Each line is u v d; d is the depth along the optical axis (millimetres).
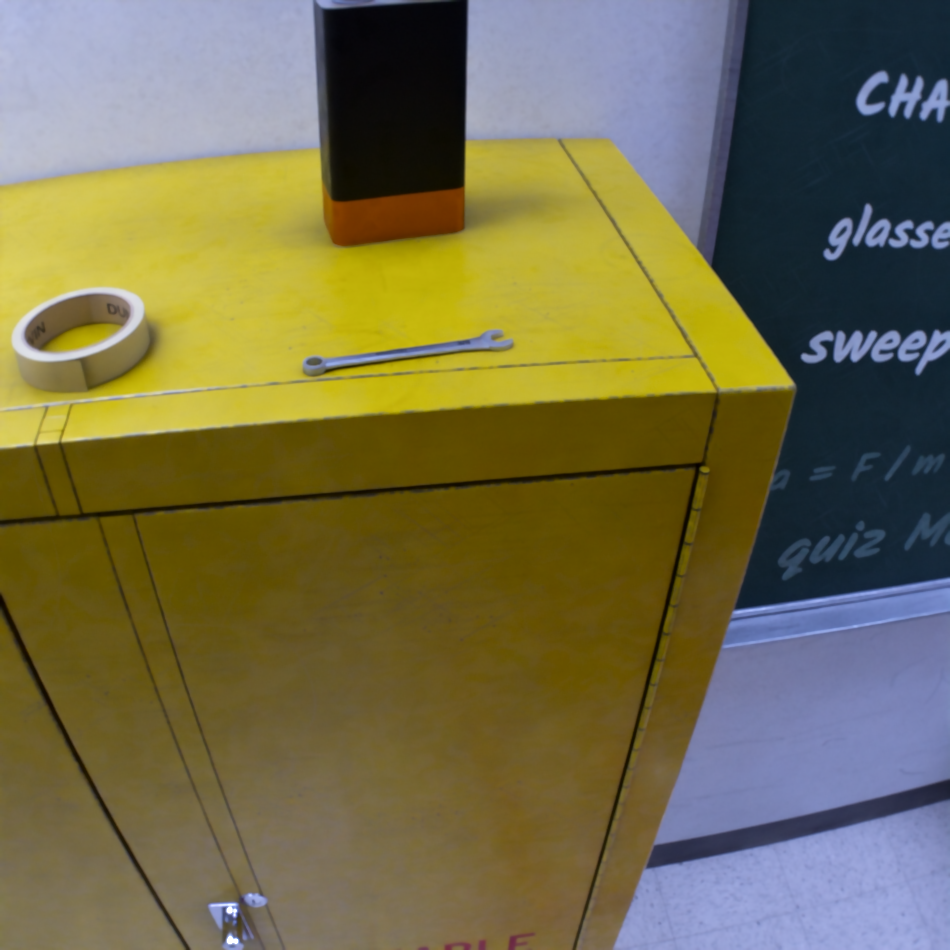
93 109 822
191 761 745
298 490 575
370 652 683
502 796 845
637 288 671
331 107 638
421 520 606
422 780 807
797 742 1783
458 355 596
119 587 606
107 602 613
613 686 757
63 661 645
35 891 874
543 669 727
